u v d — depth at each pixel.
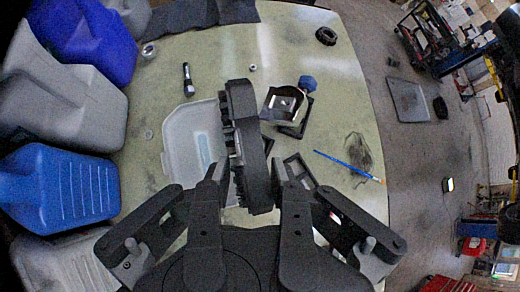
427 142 1.722
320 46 0.359
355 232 0.069
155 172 0.250
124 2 0.167
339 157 0.322
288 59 0.333
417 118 1.727
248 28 0.328
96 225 0.185
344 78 0.357
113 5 0.157
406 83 1.787
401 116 1.646
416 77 1.900
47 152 0.073
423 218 1.540
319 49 0.356
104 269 0.129
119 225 0.051
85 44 0.117
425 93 1.896
